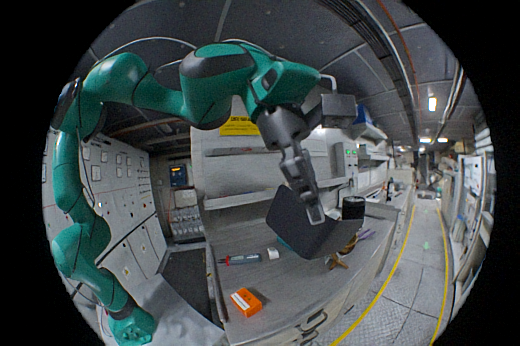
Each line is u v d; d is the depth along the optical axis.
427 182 3.897
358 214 0.602
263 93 0.135
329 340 0.425
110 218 0.554
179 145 2.383
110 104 0.362
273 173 0.807
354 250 0.471
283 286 0.360
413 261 0.776
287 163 0.129
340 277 0.345
